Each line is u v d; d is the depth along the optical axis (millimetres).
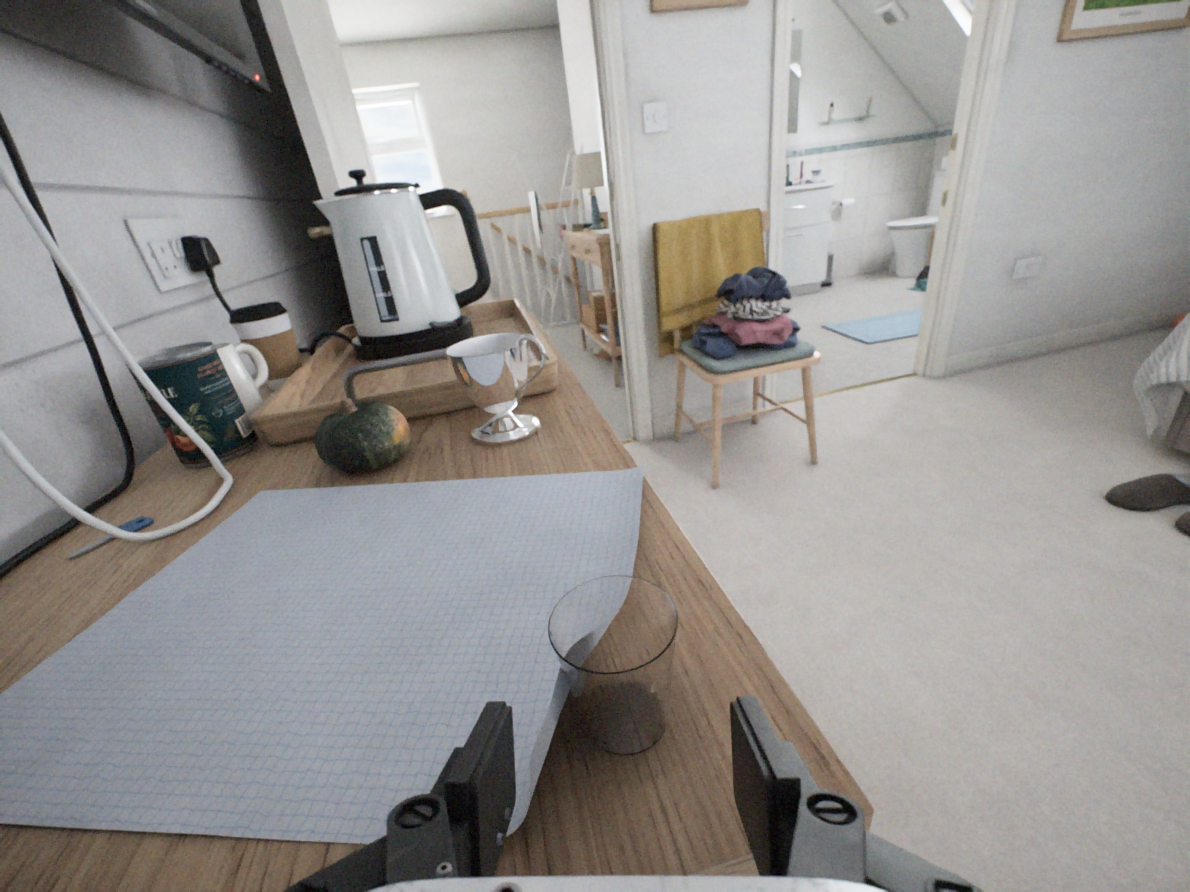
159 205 688
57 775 206
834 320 3580
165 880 168
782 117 1824
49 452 445
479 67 4375
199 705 228
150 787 196
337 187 951
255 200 1020
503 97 4503
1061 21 1918
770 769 116
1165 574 1255
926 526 1523
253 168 1041
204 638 267
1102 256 2424
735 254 1939
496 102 4507
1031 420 2003
